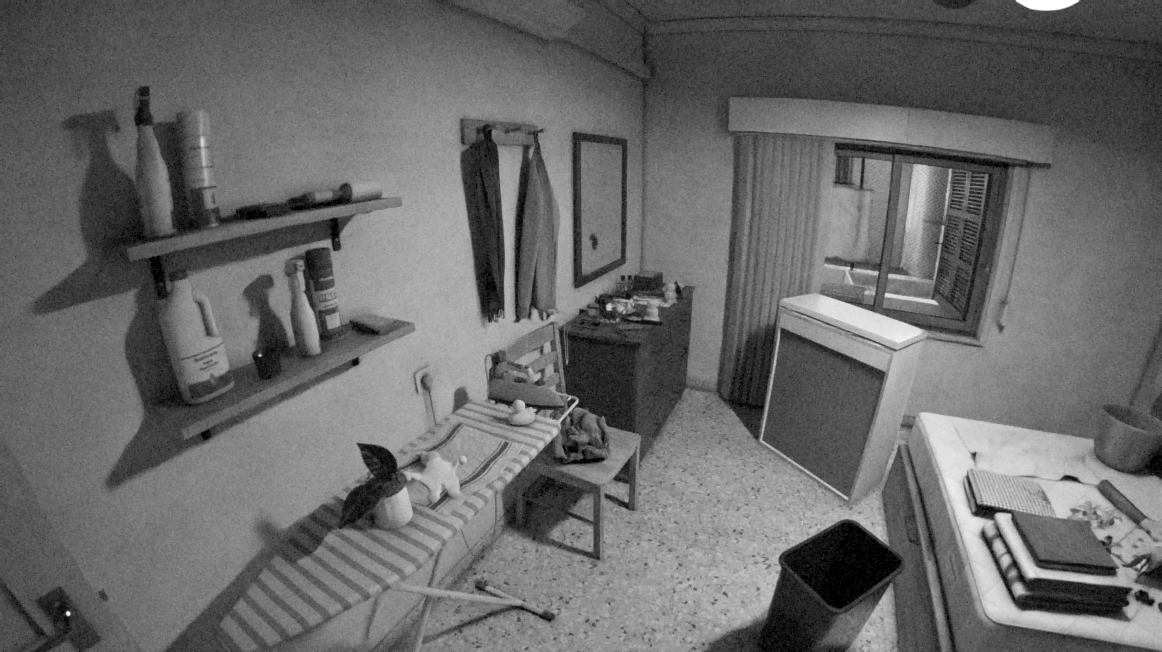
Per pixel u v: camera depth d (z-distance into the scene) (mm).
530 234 1908
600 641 1578
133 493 719
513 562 1975
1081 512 1172
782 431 2668
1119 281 1963
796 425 2558
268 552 1038
